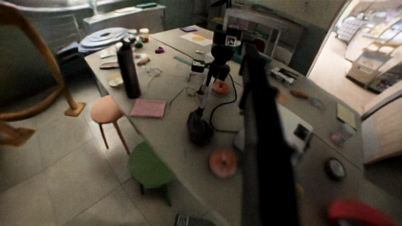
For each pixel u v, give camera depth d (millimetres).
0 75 1399
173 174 797
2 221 831
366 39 3592
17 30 1314
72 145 1294
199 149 579
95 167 1193
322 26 1768
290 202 120
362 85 2877
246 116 227
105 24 1683
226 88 788
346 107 885
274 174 139
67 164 1158
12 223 825
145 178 763
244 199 152
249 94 231
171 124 647
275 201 121
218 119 689
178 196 1129
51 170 1088
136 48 1119
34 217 848
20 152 1148
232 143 610
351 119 789
